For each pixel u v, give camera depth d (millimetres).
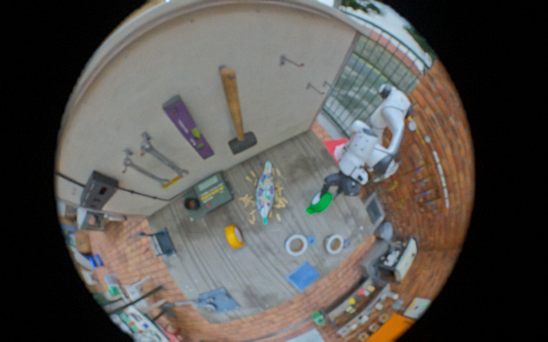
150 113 182
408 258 630
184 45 107
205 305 386
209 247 543
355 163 362
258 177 673
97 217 855
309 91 422
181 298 967
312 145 756
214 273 498
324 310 1005
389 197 1226
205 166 527
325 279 1206
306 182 678
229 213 606
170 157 343
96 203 146
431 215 505
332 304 1038
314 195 657
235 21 104
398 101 247
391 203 1208
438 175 396
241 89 284
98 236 871
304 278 505
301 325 907
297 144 751
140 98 136
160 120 217
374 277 1006
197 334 665
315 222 611
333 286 1159
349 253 553
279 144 743
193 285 455
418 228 719
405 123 665
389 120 305
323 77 367
